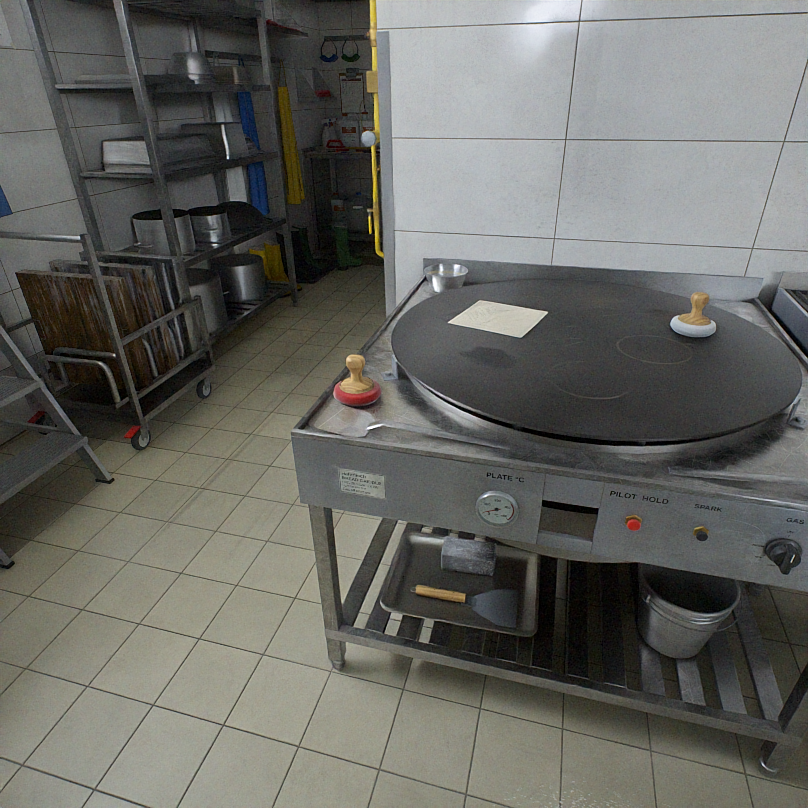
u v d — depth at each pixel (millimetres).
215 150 3046
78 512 2033
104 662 1496
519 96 1672
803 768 1246
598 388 1145
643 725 1334
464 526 1086
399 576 1515
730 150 1601
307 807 1188
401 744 1301
